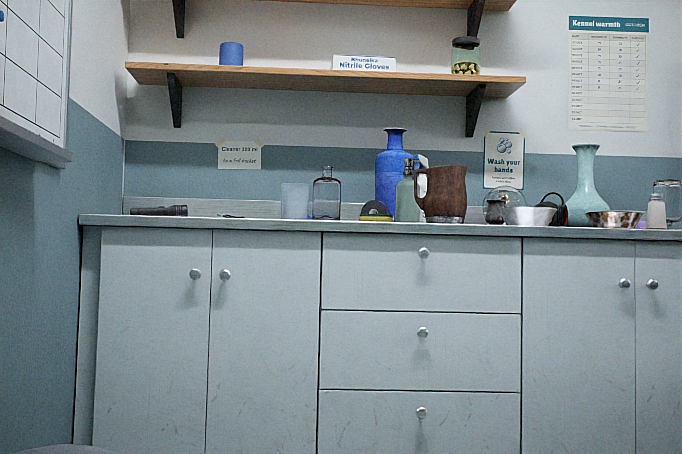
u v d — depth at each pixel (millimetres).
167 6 2859
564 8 2946
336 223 2267
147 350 2237
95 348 2257
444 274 2299
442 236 2305
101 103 2470
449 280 2299
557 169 2908
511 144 2903
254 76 2670
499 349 2296
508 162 2898
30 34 1772
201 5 2867
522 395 2293
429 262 2299
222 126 2846
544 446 2287
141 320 2241
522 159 2902
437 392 2278
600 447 2296
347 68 2700
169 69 2607
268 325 2261
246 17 2874
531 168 2903
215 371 2245
